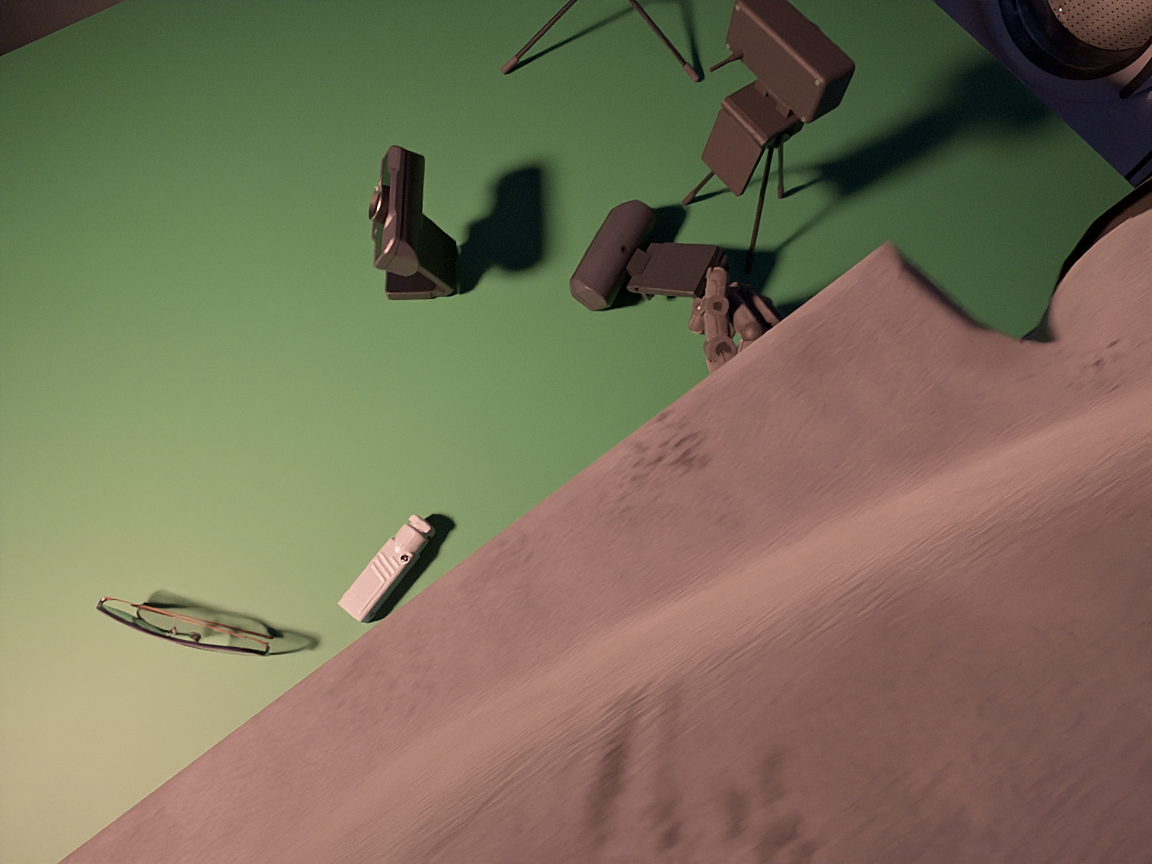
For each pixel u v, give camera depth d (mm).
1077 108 1582
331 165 812
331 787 110
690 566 125
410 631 128
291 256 772
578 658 106
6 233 783
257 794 116
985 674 54
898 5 896
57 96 848
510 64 846
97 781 600
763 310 627
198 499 683
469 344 737
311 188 802
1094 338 138
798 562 99
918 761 51
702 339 739
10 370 728
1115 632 55
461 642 125
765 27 555
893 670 57
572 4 813
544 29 826
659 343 738
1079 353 138
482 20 886
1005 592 60
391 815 71
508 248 775
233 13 891
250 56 867
